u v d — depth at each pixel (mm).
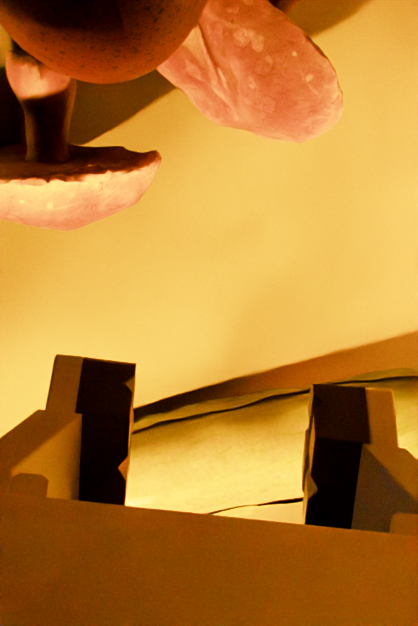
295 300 534
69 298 491
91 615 215
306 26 439
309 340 555
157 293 505
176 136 454
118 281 493
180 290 508
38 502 233
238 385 560
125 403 269
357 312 553
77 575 221
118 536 228
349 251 524
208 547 228
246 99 391
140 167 392
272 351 552
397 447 266
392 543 233
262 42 376
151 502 534
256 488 542
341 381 557
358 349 570
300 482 545
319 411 272
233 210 488
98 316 503
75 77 351
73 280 485
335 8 438
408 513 251
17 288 479
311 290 533
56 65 343
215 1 377
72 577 221
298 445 542
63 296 489
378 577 227
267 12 374
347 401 275
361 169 495
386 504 262
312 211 502
